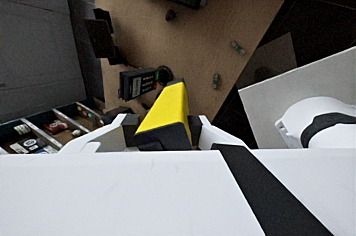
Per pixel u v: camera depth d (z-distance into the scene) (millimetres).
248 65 1148
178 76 512
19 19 1373
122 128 70
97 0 499
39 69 1708
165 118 68
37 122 1656
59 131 1779
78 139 54
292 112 372
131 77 337
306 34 922
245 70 1176
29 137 1590
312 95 351
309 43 937
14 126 1469
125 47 550
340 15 822
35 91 1776
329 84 327
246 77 1200
